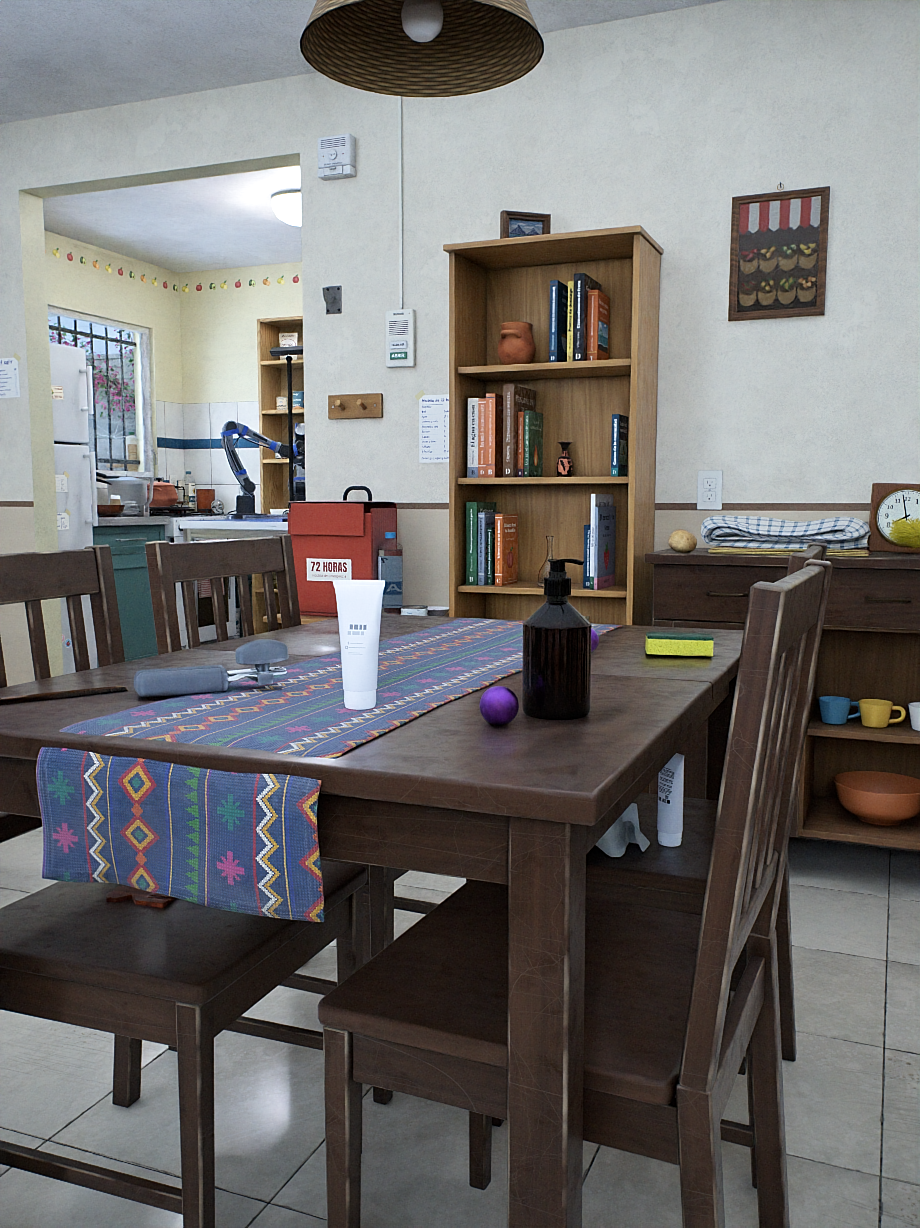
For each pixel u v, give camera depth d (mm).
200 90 3671
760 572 2752
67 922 1389
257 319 6163
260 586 6280
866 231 2936
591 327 3056
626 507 3250
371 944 1749
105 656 1693
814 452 3041
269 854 1007
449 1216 1504
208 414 6626
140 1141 1679
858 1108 1773
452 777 944
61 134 3916
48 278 5622
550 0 3010
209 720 1179
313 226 3569
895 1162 1632
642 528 3078
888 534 2809
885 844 2722
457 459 3187
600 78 3166
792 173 2993
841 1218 1506
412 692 1346
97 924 1382
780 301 3026
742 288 3061
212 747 1058
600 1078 1034
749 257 3046
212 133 3679
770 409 3075
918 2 2839
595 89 3175
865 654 3028
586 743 1076
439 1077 1122
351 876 1554
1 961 1308
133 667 1559
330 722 1166
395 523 3474
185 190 4851
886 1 2866
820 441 3032
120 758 1074
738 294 3067
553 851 941
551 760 1006
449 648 1745
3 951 1308
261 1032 1666
